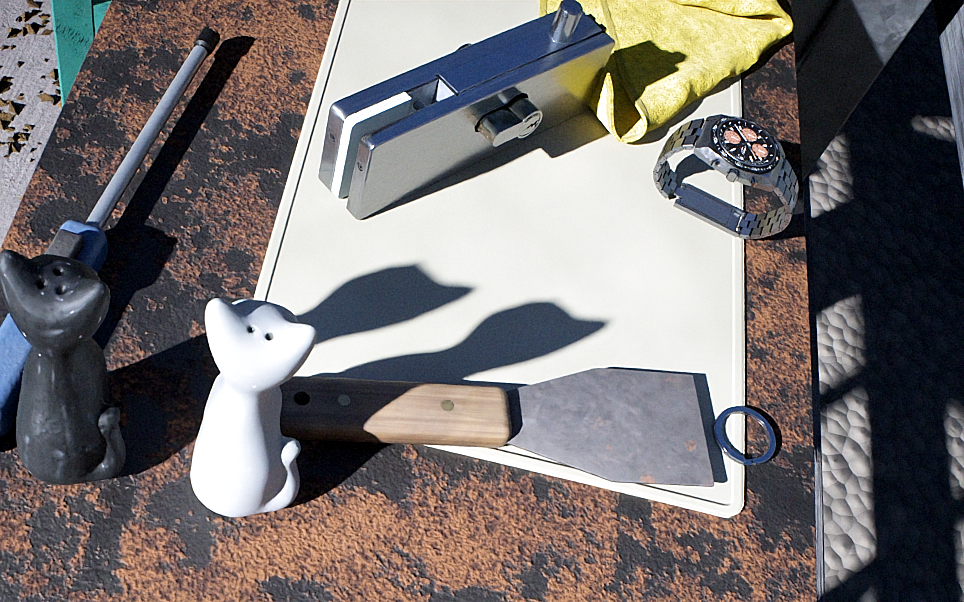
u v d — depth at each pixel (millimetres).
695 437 485
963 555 1389
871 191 1640
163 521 434
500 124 502
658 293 526
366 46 560
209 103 526
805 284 552
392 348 484
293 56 550
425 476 463
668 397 491
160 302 474
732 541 479
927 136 1727
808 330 539
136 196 495
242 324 350
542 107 532
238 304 358
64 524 425
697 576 469
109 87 519
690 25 613
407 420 452
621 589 459
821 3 821
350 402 451
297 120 532
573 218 536
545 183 542
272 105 533
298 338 351
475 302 503
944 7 865
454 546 453
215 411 397
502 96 498
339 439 453
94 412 403
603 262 528
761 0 613
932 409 1480
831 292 1532
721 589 468
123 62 528
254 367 356
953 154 1722
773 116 602
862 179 1648
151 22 542
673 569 468
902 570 1360
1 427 425
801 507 494
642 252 535
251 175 512
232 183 508
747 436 504
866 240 1592
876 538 1372
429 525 454
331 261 497
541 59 506
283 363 356
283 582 433
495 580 450
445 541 453
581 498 473
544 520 465
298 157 519
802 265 557
